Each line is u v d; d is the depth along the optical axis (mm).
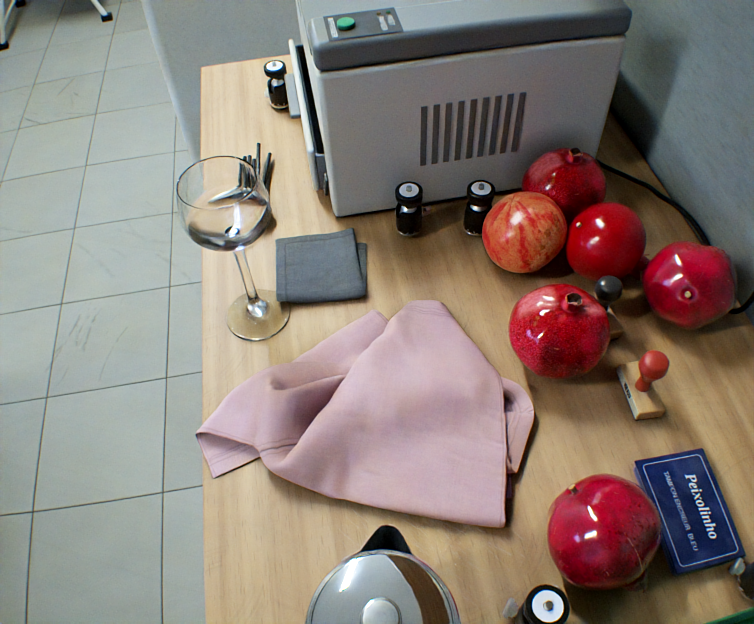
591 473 578
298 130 917
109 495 1384
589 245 655
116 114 2279
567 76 688
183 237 1872
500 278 727
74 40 2655
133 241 1871
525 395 619
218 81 1006
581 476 577
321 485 565
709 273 608
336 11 726
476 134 728
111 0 2873
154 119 2246
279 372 609
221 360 675
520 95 696
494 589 520
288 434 577
